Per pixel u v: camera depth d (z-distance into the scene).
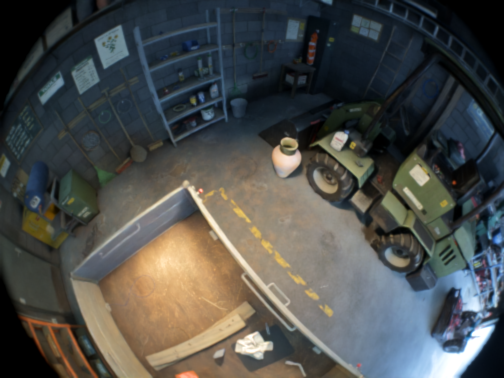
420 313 1.162
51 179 1.052
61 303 0.756
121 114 1.589
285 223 1.833
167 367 0.628
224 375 0.662
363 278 1.520
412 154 0.998
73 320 0.782
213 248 1.136
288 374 0.681
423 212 1.068
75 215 1.343
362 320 1.271
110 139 1.686
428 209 1.007
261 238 1.740
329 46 2.290
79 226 1.574
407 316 1.190
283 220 1.849
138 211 1.800
